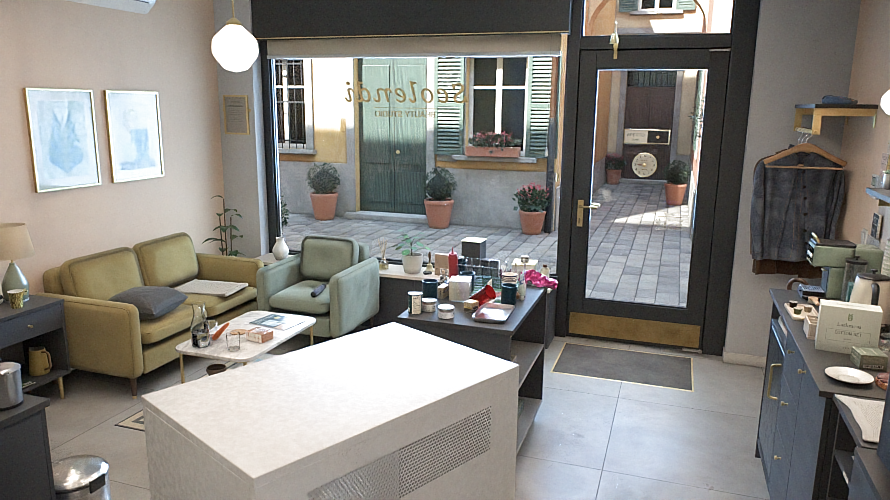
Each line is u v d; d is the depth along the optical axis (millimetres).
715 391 4274
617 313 5078
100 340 3978
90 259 4302
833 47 4176
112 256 4431
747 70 4462
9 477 2196
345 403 1898
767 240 4187
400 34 5082
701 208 4738
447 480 2019
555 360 4764
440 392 1978
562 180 5003
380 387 2008
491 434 2145
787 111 4327
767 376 3298
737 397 4189
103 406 3960
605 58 4751
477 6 4854
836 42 4166
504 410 2176
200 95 5474
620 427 3777
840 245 3007
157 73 5008
